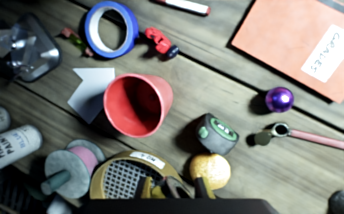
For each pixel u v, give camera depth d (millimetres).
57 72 585
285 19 412
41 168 675
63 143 631
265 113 469
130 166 588
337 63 404
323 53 407
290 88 446
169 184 189
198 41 474
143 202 136
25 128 620
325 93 420
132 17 487
